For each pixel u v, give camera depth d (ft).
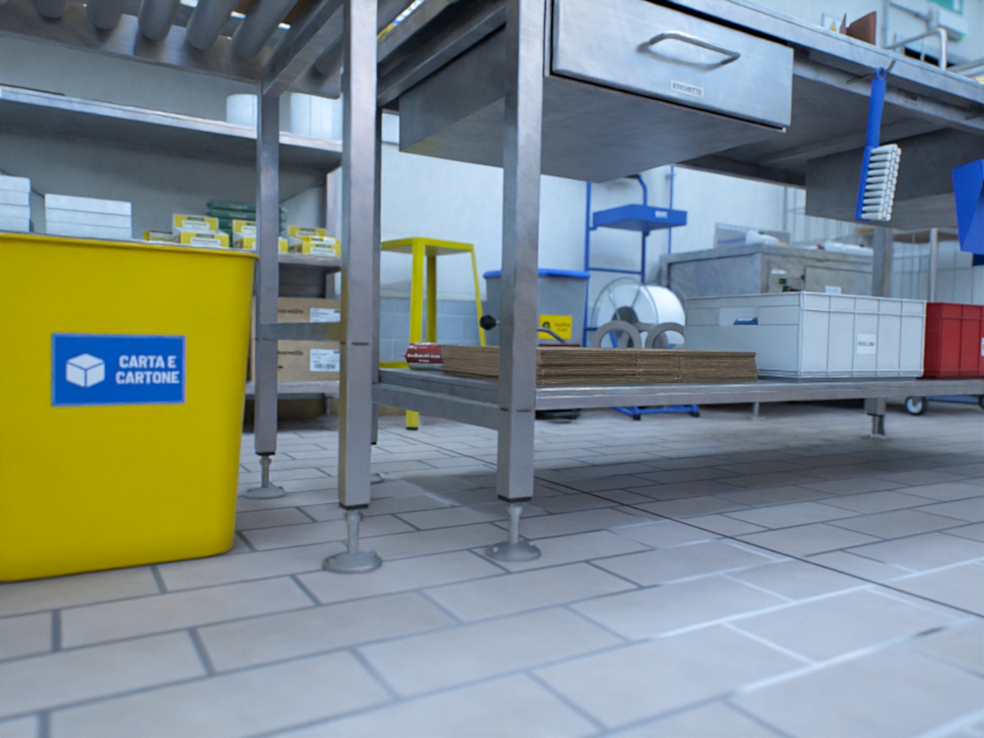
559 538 3.822
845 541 3.899
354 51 3.159
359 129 3.184
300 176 8.821
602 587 3.080
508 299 3.443
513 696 2.129
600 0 3.500
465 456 6.390
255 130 7.276
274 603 2.822
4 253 2.879
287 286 8.772
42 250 2.940
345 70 3.215
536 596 2.955
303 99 7.675
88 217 6.678
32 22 3.981
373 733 1.918
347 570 3.184
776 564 3.461
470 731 1.937
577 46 3.445
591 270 10.572
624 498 4.827
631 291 10.084
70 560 3.093
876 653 2.492
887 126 5.958
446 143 4.650
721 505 4.686
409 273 9.584
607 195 11.167
